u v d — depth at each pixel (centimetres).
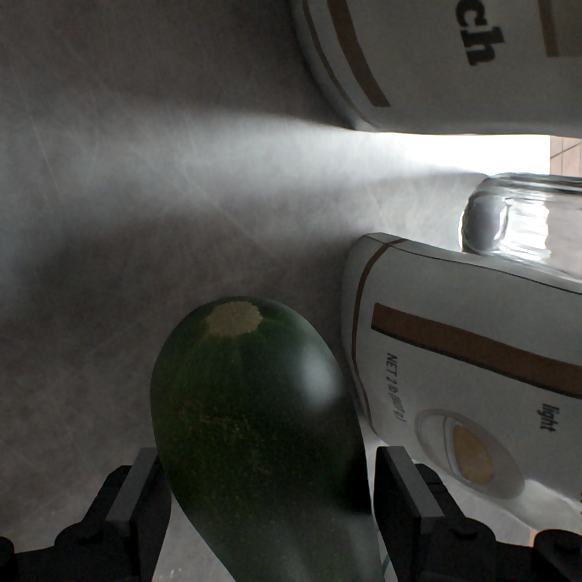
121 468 13.1
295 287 23.6
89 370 19.0
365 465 13.0
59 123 16.1
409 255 23.0
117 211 18.0
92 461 20.0
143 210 18.5
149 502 11.4
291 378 10.4
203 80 18.4
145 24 16.7
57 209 16.8
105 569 8.6
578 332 16.3
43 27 15.0
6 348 17.0
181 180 19.0
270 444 10.3
